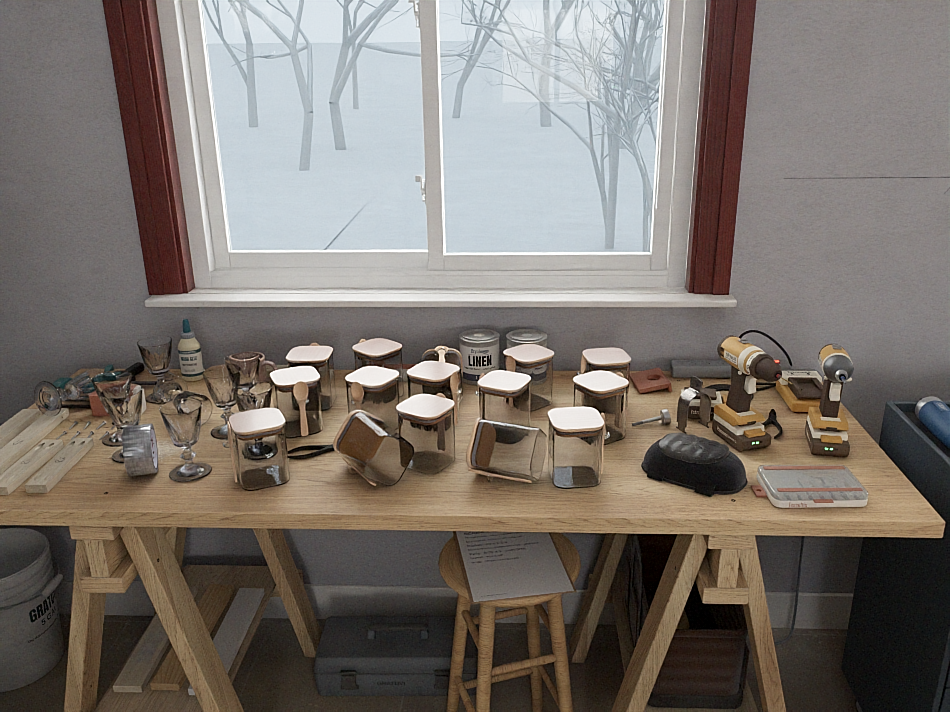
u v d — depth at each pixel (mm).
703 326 2303
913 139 2106
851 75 2061
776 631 2604
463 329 2339
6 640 2354
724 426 1903
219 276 2377
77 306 2370
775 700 1827
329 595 2656
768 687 1816
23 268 2339
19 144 2218
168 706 2011
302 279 2368
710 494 1676
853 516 1606
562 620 1921
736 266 2240
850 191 2158
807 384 2100
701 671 1947
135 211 2266
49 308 2377
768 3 2014
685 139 2186
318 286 2373
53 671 2486
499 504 1665
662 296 2246
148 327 2382
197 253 2356
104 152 2215
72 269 2333
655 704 1978
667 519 1609
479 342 2192
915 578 1853
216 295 2317
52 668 2491
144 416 2082
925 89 2064
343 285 2369
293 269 2401
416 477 1773
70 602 2714
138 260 2314
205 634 1929
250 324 2364
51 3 2092
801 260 2226
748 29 2018
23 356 2433
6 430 1974
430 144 2229
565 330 2326
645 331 2316
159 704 2017
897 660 1940
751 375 1802
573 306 2228
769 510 1630
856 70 2056
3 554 2550
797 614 2597
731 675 1947
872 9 2007
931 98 2071
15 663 2391
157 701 2026
